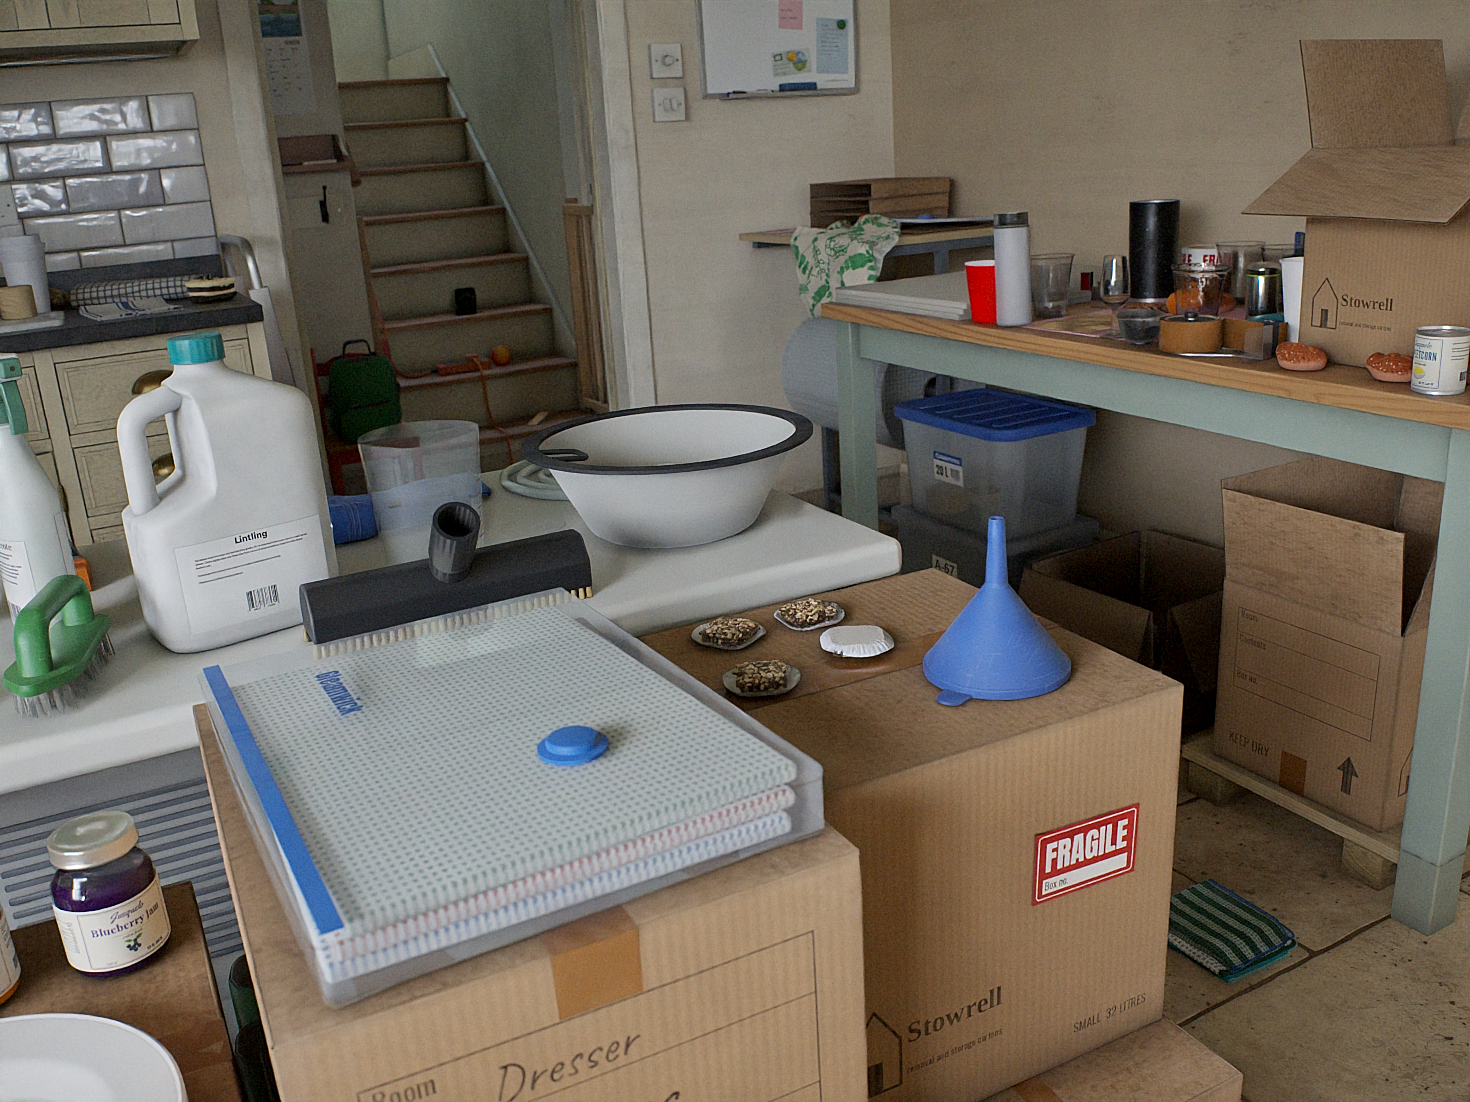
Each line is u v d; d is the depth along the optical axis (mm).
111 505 2355
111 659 1109
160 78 2735
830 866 709
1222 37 2566
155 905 900
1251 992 1685
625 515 1282
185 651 1104
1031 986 955
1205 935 1768
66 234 2719
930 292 2641
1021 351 2340
